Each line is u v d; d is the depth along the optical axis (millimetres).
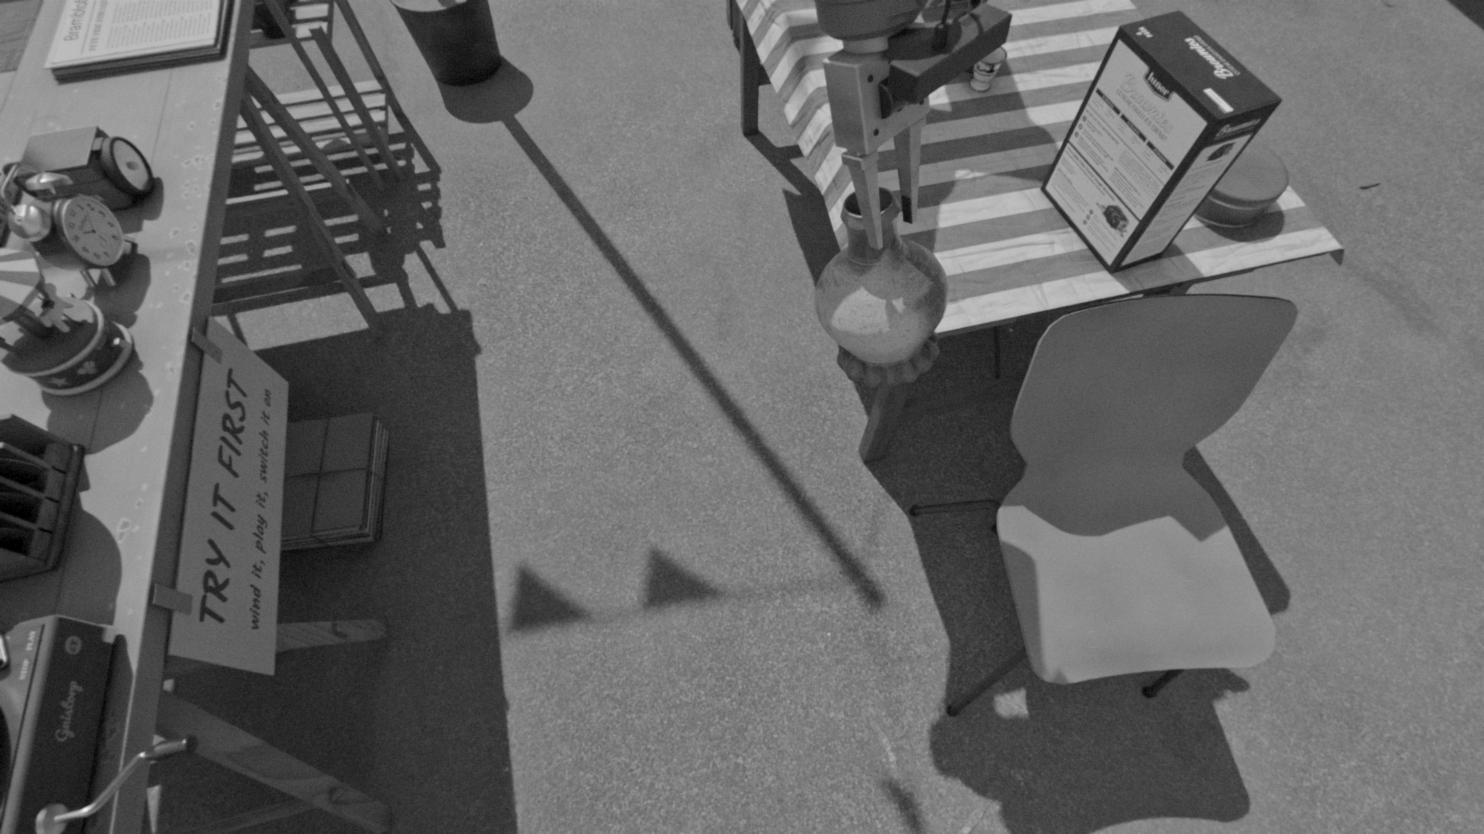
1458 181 2218
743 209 2111
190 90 1204
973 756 1410
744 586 1570
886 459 1723
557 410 1776
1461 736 1436
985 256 1069
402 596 1548
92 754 700
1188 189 921
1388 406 1814
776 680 1476
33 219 882
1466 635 1535
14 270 807
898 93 553
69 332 883
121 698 738
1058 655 1083
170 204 1076
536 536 1618
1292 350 1895
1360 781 1394
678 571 1584
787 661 1494
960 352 1876
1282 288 1998
